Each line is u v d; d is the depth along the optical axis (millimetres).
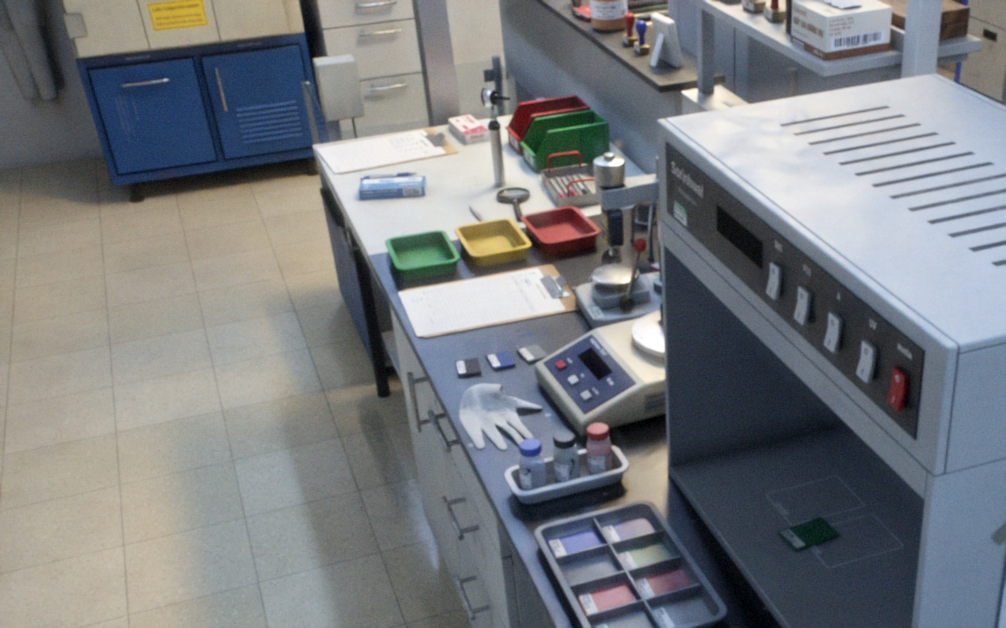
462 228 2785
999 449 1213
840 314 1302
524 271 2649
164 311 4398
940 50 2052
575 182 2965
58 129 5643
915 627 1309
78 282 4623
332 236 4156
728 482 1934
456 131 3451
